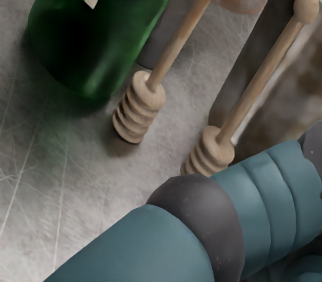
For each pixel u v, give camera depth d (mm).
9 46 459
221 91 510
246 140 491
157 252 158
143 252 157
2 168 408
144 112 457
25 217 399
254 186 177
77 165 437
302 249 198
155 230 162
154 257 157
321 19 443
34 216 402
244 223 173
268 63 438
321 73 455
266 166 180
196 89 533
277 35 464
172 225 164
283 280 191
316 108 468
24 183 410
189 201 168
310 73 457
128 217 167
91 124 460
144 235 161
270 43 469
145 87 457
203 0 427
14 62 454
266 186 177
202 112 523
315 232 185
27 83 450
